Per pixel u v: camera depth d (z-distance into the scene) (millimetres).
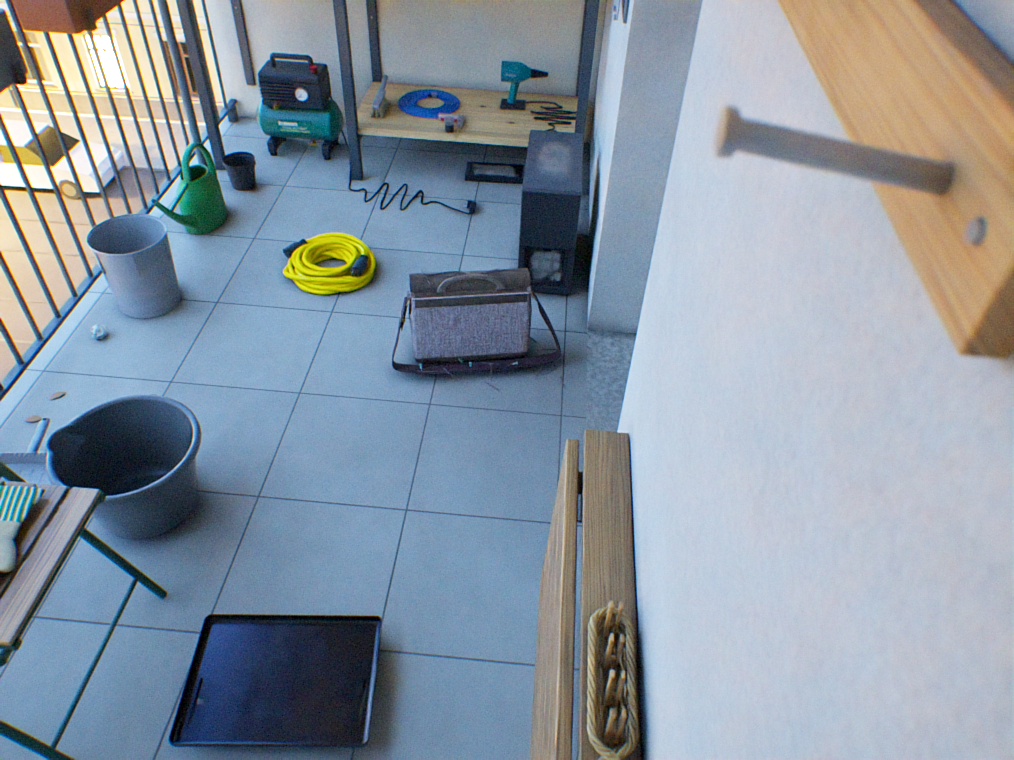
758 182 622
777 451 517
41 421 2176
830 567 413
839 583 399
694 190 896
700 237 837
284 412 2321
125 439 2053
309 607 1860
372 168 3402
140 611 1836
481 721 1680
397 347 2553
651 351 1125
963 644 285
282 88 3241
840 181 445
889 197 333
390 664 1765
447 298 2346
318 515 2055
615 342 2615
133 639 1784
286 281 2788
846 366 414
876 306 383
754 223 623
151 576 1904
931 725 302
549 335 2628
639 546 1082
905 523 336
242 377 2422
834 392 428
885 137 342
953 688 289
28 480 2096
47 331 2414
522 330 2444
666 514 898
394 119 3266
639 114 2129
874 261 390
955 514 298
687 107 993
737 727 554
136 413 2027
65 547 1422
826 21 432
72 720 1648
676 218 1005
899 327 357
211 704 1642
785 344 519
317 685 1681
